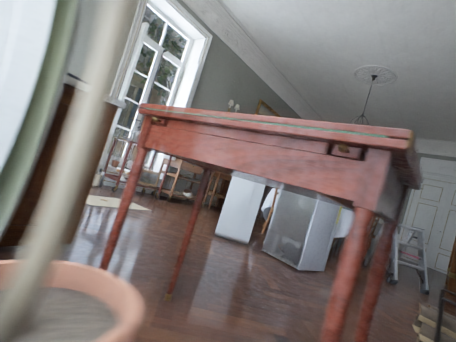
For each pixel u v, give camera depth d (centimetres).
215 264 199.3
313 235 262.1
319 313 167.6
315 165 60.9
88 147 21.6
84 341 22.3
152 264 162.7
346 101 766.2
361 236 52.7
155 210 346.9
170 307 119.8
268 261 259.0
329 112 884.6
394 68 552.6
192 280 156.9
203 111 80.9
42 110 85.6
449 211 823.1
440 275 704.0
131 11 21.9
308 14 473.0
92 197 306.4
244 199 298.6
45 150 115.2
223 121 75.7
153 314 110.5
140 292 125.0
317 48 561.0
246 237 297.9
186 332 105.1
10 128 78.8
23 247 140.1
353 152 56.8
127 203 97.9
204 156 80.4
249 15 523.1
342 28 482.2
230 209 297.4
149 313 110.4
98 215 238.4
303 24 501.7
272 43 592.2
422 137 862.9
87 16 378.5
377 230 583.9
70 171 21.1
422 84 581.5
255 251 284.9
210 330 111.5
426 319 146.8
